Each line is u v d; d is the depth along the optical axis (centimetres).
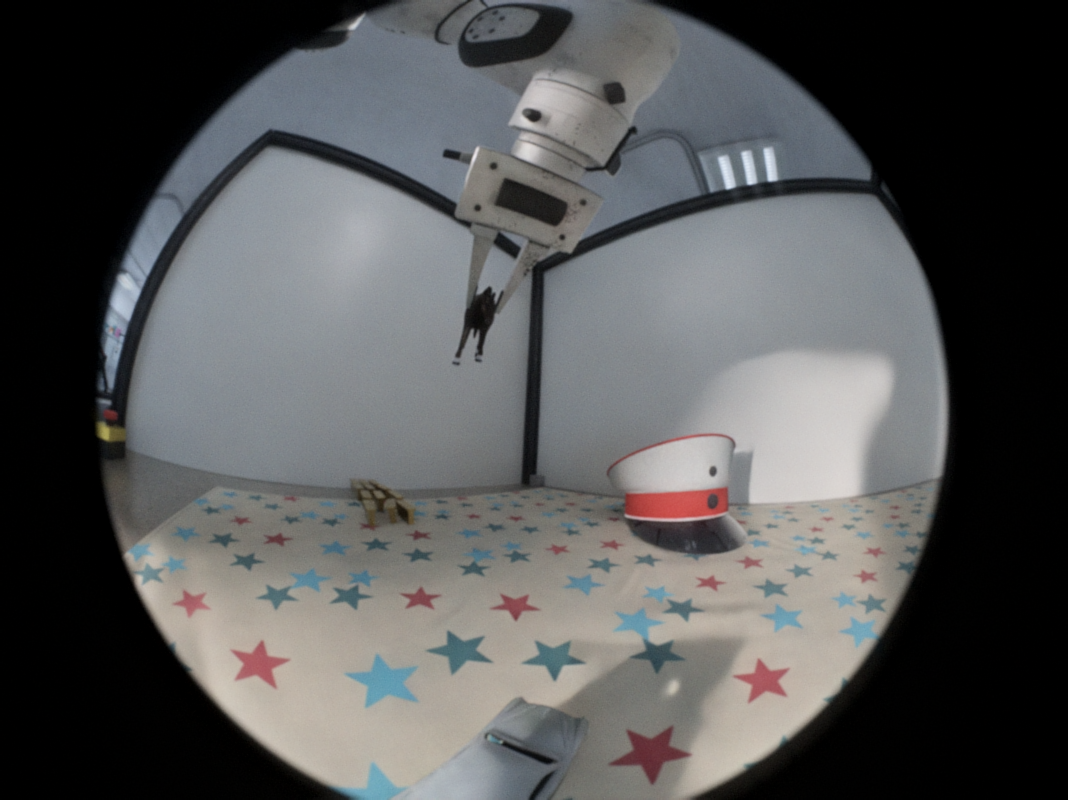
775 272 36.4
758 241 38.8
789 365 35.3
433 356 64.6
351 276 46.9
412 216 58.6
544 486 81.2
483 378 77.3
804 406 31.9
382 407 53.3
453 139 79.5
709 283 51.6
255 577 8.2
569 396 82.1
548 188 15.1
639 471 32.9
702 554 20.8
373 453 50.7
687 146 62.2
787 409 35.3
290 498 27.7
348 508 32.0
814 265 26.3
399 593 14.4
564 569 21.9
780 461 35.0
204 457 20.0
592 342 78.7
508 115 66.2
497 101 57.0
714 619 9.7
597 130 9.1
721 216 46.5
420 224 60.9
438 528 31.8
